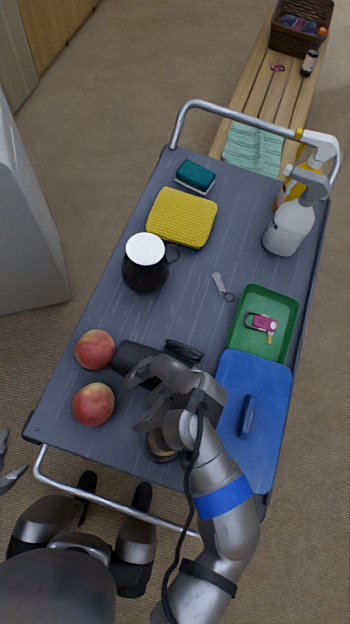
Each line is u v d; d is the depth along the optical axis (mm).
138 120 2191
